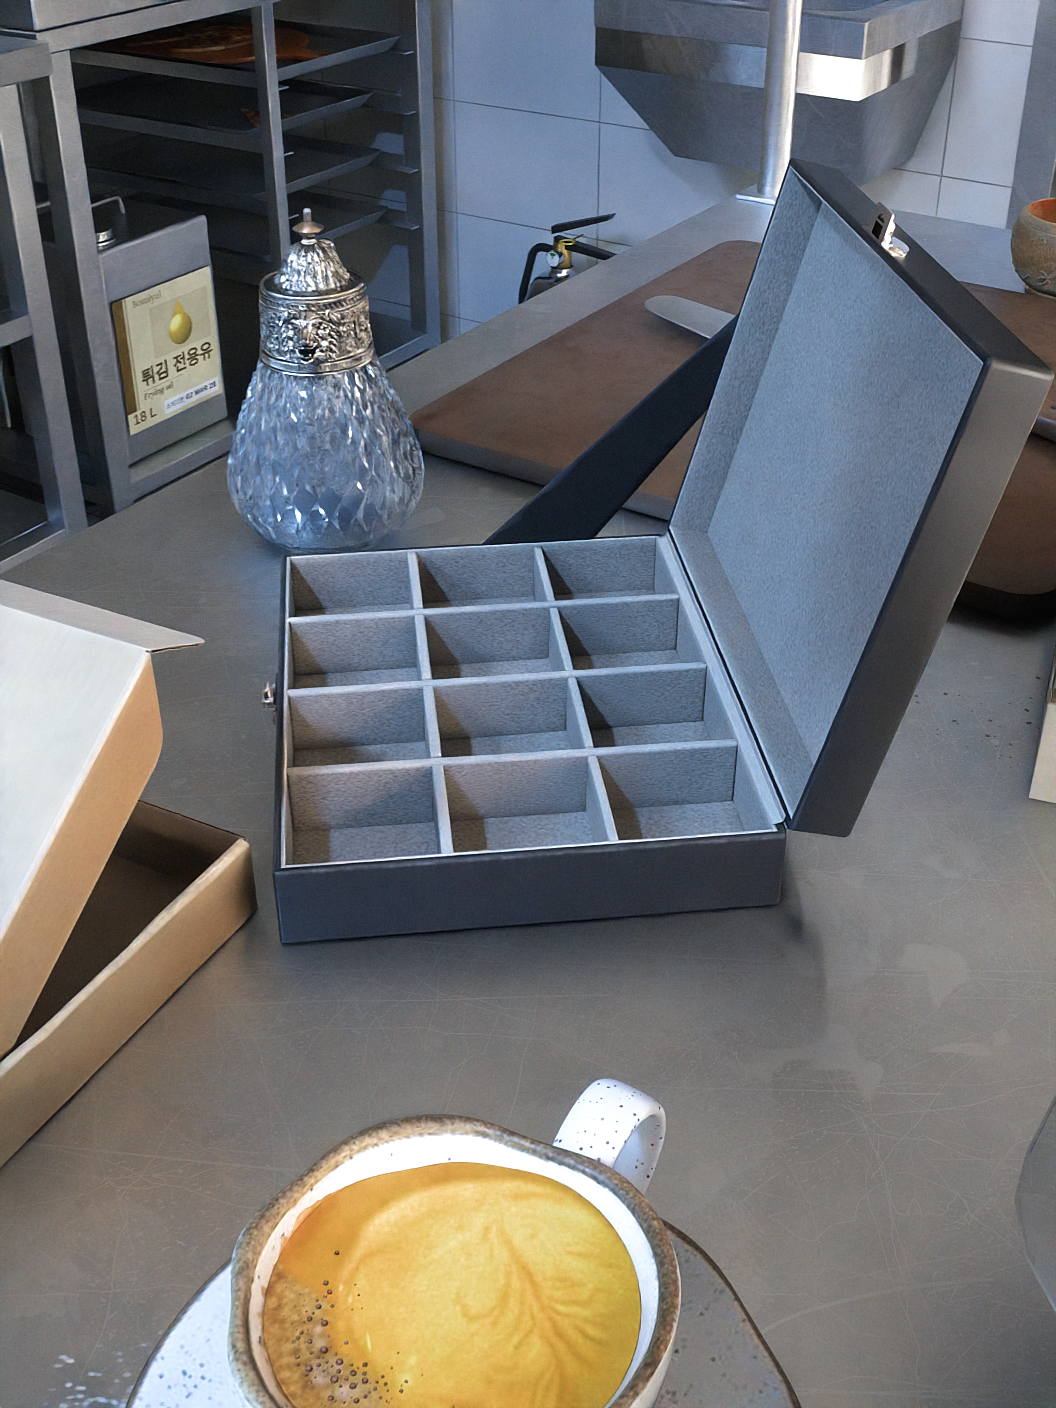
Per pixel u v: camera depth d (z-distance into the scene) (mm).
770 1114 465
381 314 3013
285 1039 491
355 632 651
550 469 810
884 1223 432
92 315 2227
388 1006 503
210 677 667
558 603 657
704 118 2224
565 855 520
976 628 699
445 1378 317
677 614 666
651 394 668
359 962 520
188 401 2502
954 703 649
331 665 658
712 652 621
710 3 2065
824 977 514
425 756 610
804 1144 455
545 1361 320
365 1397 313
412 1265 340
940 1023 496
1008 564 719
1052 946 525
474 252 2906
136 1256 423
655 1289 330
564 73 2632
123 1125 462
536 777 570
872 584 533
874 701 500
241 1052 486
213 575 741
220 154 2835
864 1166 449
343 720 608
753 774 554
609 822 534
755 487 654
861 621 537
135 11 2111
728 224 1205
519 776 568
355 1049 488
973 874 557
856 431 564
